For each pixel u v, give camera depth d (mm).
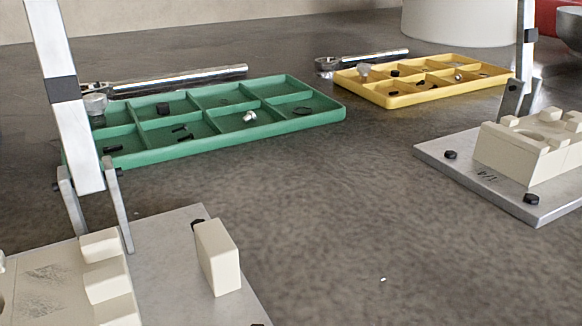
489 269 189
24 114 357
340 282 182
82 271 147
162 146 275
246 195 243
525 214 218
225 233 165
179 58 522
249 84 405
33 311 131
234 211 230
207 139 287
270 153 291
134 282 171
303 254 198
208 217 212
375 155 289
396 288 179
